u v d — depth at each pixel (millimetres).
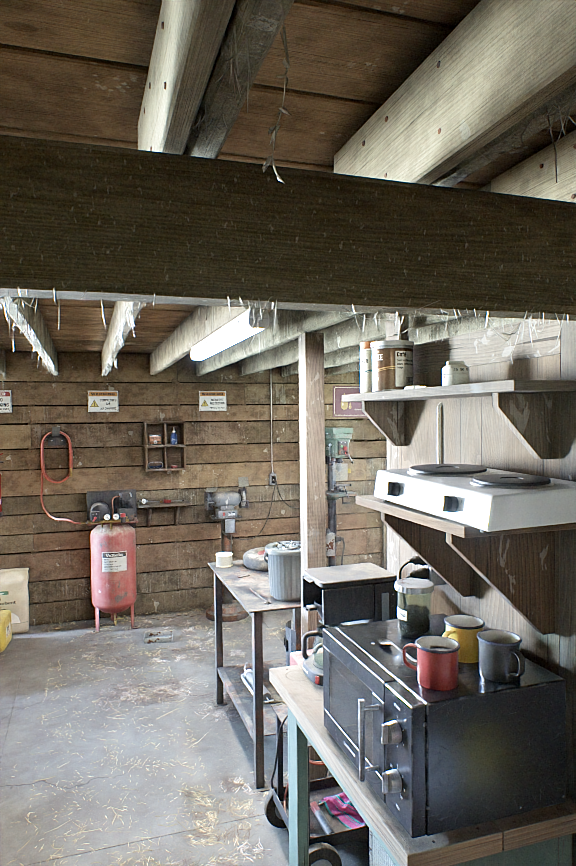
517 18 747
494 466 1556
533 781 1252
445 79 897
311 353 2742
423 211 967
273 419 5811
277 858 2442
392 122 1053
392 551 2086
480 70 818
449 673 1224
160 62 840
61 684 4058
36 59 989
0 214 785
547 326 1368
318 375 2755
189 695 3882
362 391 1974
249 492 5759
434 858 1165
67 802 2813
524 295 1030
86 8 872
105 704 3769
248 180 881
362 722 1281
